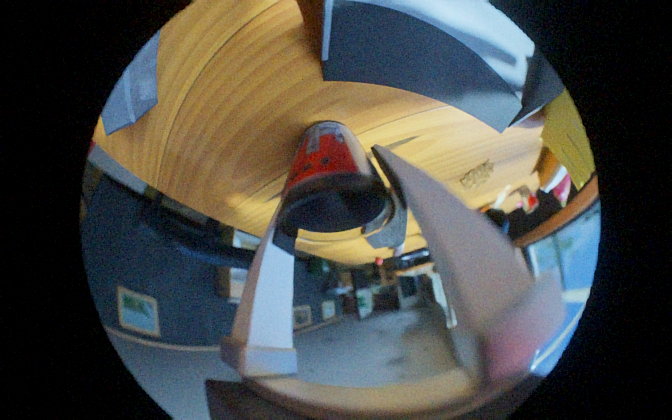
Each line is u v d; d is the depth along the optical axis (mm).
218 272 1432
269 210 152
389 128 85
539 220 238
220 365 1728
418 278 8045
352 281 5502
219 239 1638
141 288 421
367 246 326
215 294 1302
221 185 105
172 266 900
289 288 57
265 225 181
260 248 58
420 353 2435
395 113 75
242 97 52
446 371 1297
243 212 147
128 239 404
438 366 1580
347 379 2009
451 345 1906
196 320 907
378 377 1905
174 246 230
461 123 76
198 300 1056
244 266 419
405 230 235
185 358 1172
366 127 84
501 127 66
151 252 681
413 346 2979
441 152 105
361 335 5212
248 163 94
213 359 1865
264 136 78
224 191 112
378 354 3087
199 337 819
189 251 277
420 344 2946
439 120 77
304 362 2959
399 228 223
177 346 493
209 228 353
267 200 137
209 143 68
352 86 59
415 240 353
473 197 187
